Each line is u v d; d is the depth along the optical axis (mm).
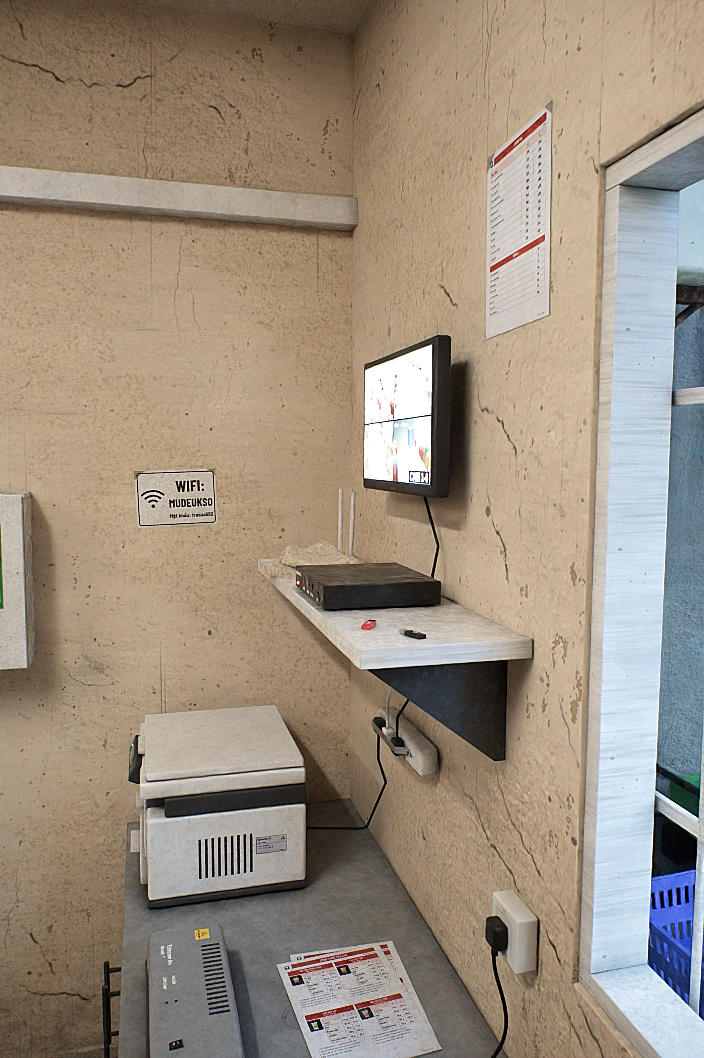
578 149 1022
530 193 1145
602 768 1024
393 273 1777
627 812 1041
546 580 1126
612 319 973
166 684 2089
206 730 1903
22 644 1843
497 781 1296
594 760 1031
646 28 881
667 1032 943
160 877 1664
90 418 1979
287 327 2089
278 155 2043
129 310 1981
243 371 2069
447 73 1447
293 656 2174
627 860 1048
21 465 1946
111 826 2084
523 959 1157
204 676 2114
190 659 2100
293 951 1535
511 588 1234
